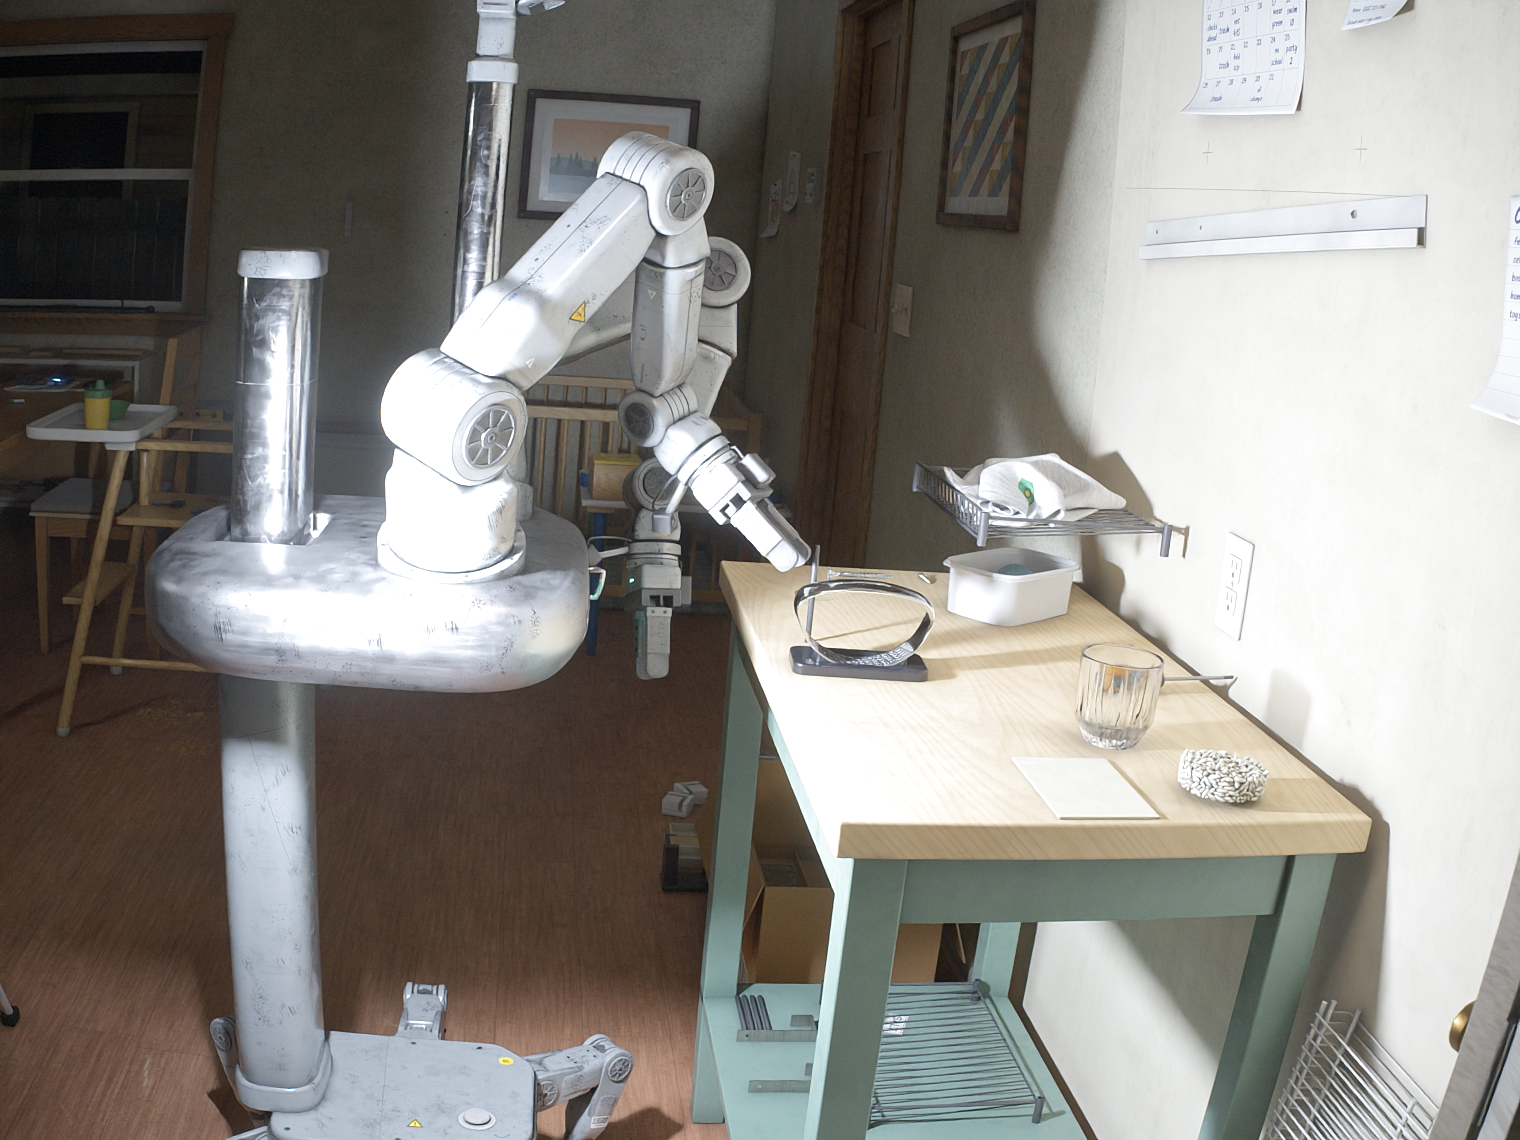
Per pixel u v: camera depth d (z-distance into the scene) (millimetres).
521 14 1589
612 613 5291
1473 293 1217
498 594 1491
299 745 1684
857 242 4410
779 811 3071
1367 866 1355
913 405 3350
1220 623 1736
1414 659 1305
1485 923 1138
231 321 5933
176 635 1464
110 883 2863
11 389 4289
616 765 3859
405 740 3886
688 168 1506
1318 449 1520
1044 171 2480
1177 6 1898
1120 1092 1906
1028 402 2537
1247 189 1699
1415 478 1319
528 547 1679
